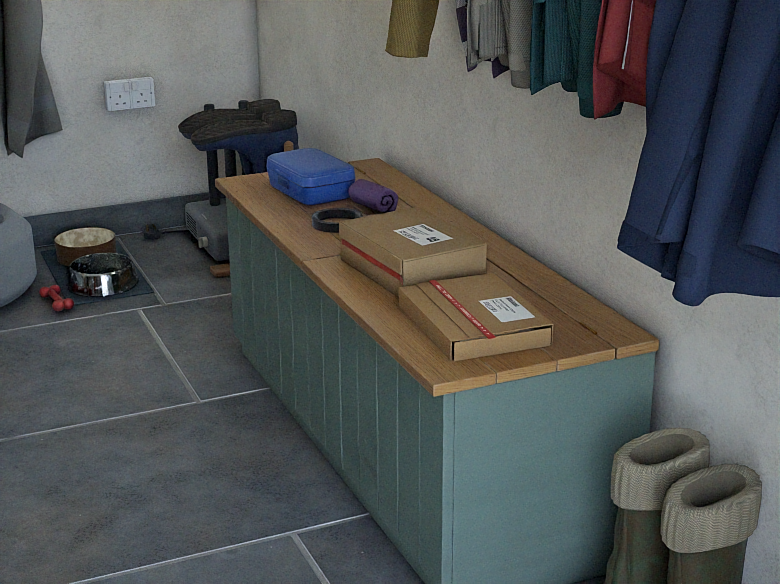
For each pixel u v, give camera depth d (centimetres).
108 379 309.0
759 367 195.7
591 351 212.7
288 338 277.1
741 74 147.6
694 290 157.4
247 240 295.0
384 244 238.1
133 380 308.4
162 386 305.3
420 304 222.6
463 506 213.3
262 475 266.4
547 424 214.5
